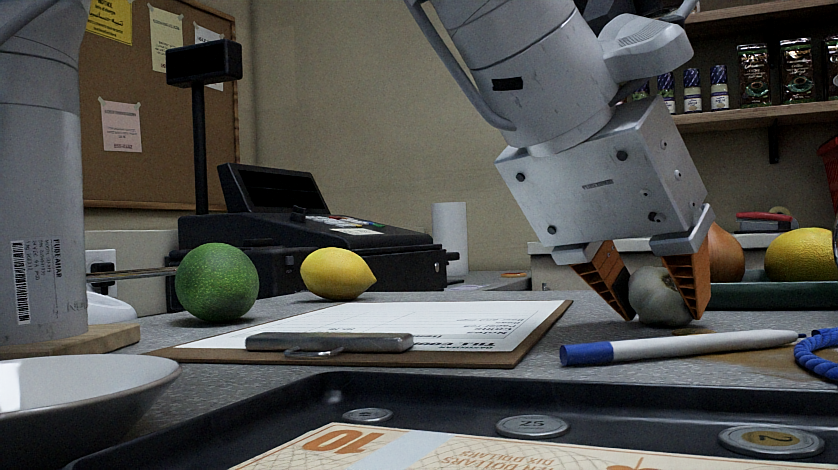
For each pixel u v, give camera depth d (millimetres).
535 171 442
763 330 369
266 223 1264
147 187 2245
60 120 432
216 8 2604
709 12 1935
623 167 401
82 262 452
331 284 759
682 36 370
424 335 456
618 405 235
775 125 1929
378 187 2593
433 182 2507
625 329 471
